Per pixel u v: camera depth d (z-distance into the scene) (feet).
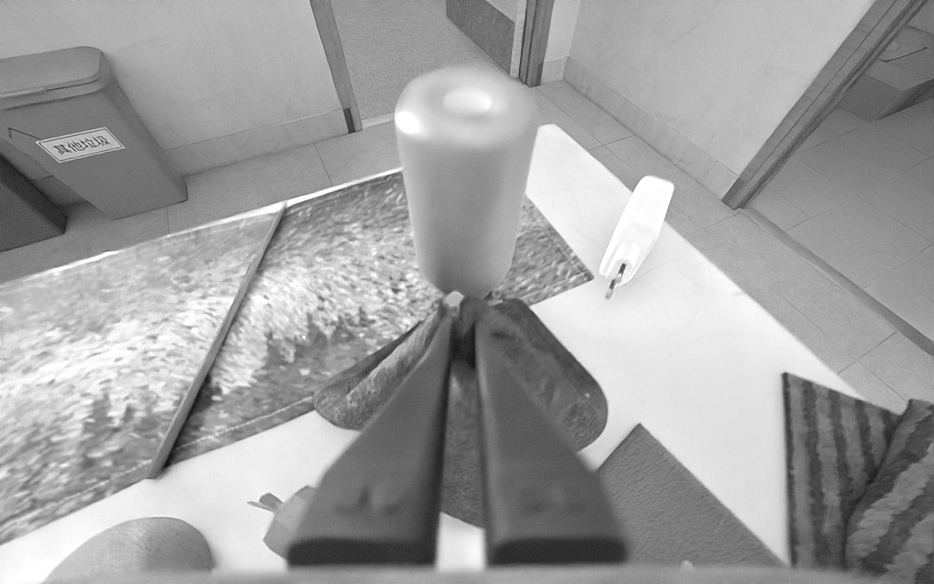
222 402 0.778
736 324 0.921
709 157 4.663
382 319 0.903
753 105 4.021
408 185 0.533
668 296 0.966
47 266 3.902
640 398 0.806
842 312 3.795
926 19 6.828
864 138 5.667
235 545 0.639
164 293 0.932
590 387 0.786
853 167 5.233
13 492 0.675
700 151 4.740
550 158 1.299
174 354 0.838
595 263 1.025
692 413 0.790
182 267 0.981
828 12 3.228
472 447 0.507
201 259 0.998
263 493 0.685
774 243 4.339
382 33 7.479
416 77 6.454
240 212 4.433
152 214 4.380
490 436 0.216
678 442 0.755
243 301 0.923
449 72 0.510
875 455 0.736
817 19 3.308
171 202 4.428
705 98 4.453
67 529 0.647
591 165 1.281
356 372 0.802
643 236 0.828
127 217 4.342
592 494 0.174
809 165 5.236
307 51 4.411
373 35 7.414
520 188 0.529
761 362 0.863
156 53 3.801
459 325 0.408
